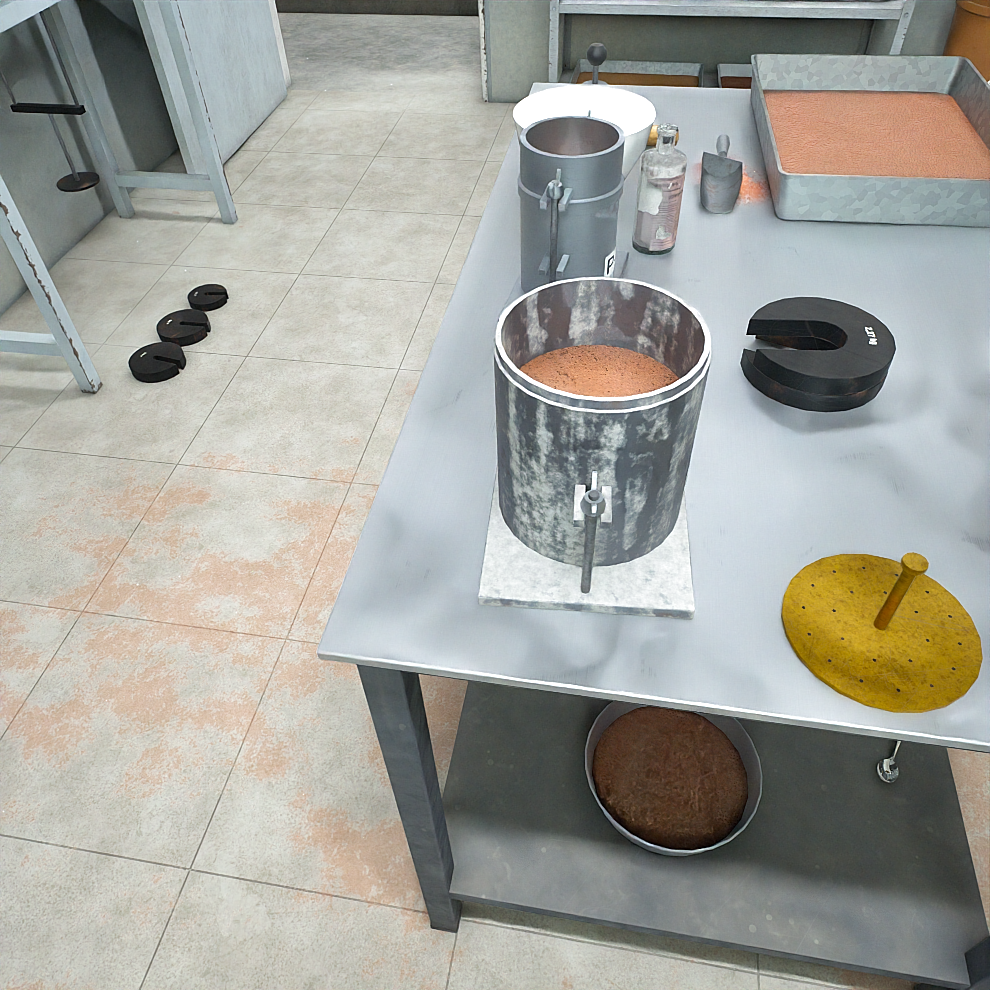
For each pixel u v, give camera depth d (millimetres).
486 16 3286
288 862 1297
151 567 1738
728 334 911
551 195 800
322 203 2909
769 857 1107
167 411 2108
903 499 726
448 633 640
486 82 3467
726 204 1119
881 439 782
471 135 3290
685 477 659
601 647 627
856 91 1352
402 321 2365
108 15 2792
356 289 2496
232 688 1524
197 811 1360
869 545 690
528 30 3297
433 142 3253
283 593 1678
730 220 1095
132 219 2868
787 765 1198
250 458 1971
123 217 2873
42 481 1937
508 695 1294
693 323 611
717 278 994
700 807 1135
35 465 1977
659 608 637
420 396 850
